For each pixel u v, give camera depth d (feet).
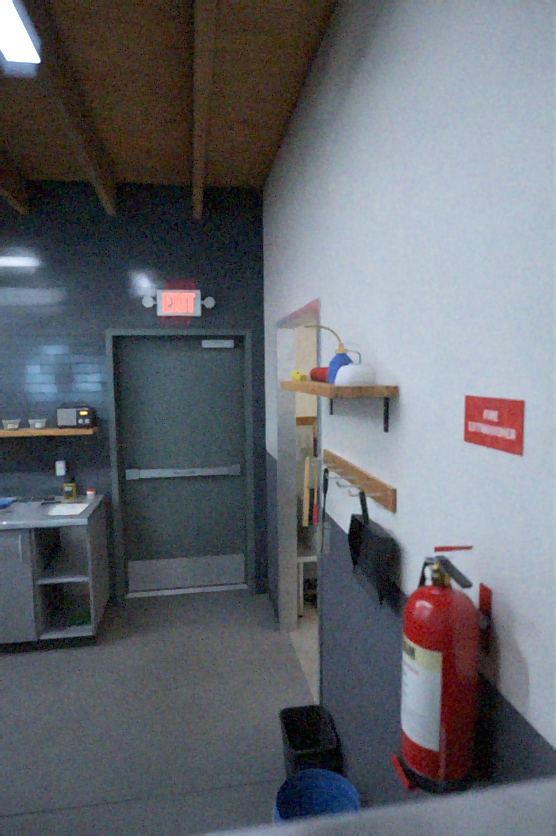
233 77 7.931
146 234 12.572
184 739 8.424
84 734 8.547
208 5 5.221
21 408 12.468
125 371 13.440
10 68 7.572
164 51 7.246
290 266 9.691
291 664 10.582
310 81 7.764
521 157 2.927
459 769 3.241
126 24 6.653
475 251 3.436
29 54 5.581
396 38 4.586
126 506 13.772
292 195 9.328
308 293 8.293
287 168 9.717
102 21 6.584
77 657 10.895
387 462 5.114
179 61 7.492
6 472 12.548
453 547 3.113
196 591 14.142
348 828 0.906
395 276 4.785
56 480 12.765
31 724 8.792
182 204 12.646
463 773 3.258
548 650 2.814
